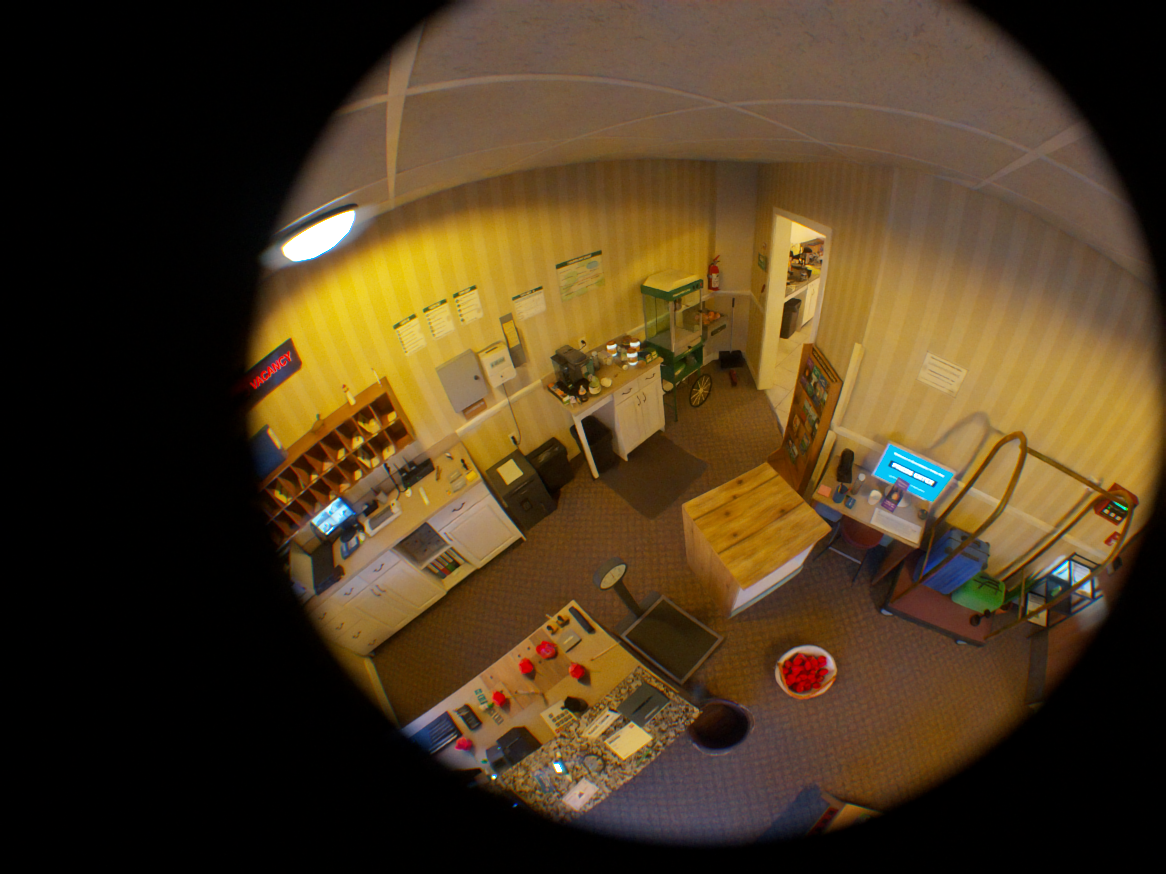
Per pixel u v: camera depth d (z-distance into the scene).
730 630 1.798
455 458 1.799
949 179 0.936
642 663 1.100
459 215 1.391
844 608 1.866
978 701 0.907
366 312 1.093
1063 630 0.815
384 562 1.114
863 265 1.577
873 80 0.250
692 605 1.956
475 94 0.224
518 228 1.779
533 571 2.035
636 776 0.851
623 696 0.752
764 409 3.709
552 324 2.345
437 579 1.581
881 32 0.129
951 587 1.479
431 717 0.511
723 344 4.425
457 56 0.118
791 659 1.570
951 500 1.686
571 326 2.506
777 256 3.031
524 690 0.842
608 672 1.016
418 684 0.919
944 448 1.603
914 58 0.154
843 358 1.929
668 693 0.780
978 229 1.000
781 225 2.841
